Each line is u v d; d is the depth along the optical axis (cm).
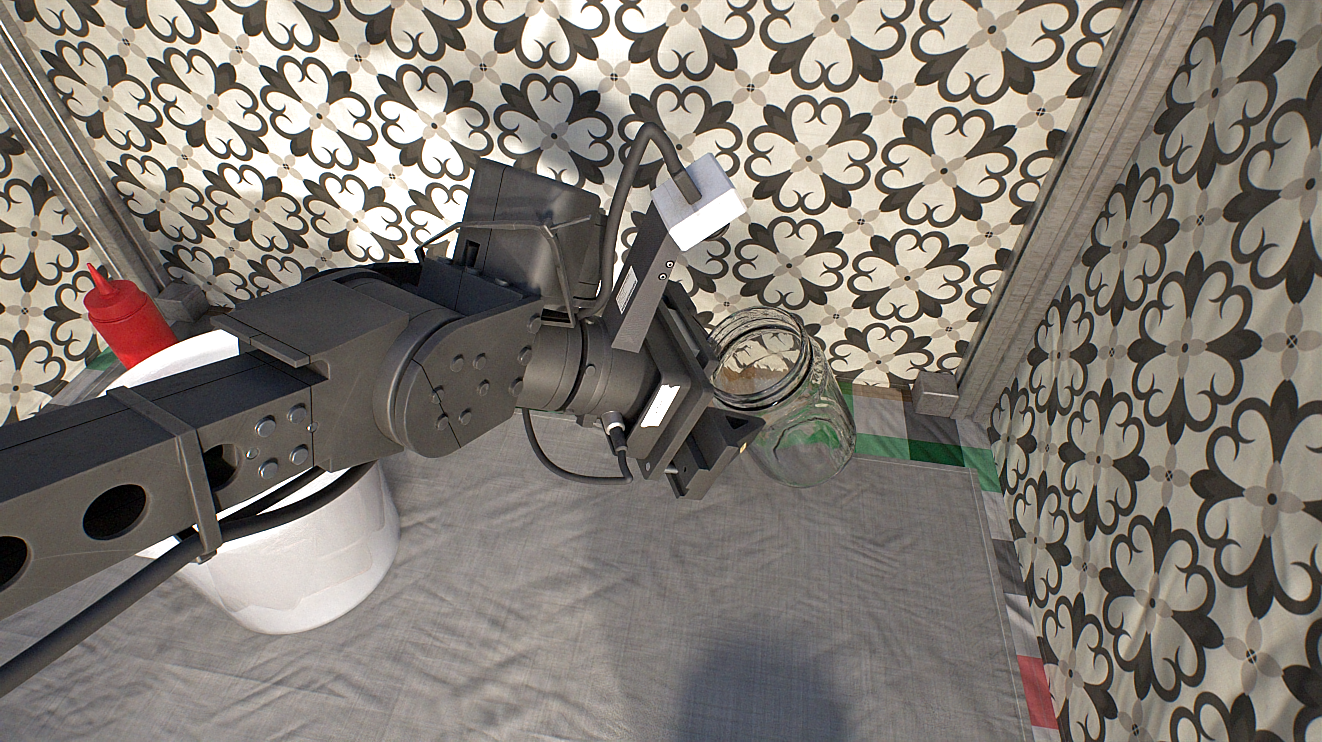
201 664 55.8
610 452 72.4
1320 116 35.3
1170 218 47.1
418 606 59.8
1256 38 40.7
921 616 59.7
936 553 64.2
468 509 67.0
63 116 70.3
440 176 69.3
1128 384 49.8
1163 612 42.9
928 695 54.9
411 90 63.1
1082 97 54.0
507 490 68.7
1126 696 45.5
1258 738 34.4
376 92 63.8
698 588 61.4
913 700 54.6
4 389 71.4
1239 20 42.4
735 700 54.5
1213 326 41.6
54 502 16.0
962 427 75.7
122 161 74.4
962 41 52.8
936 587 61.7
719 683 55.4
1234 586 37.4
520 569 62.5
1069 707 52.1
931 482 70.1
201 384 20.7
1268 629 34.7
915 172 60.9
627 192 30.2
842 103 57.6
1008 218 62.5
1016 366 69.7
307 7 59.1
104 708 53.2
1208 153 43.9
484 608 59.7
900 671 56.3
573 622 58.9
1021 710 54.2
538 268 30.0
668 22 55.3
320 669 55.7
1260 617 35.3
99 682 54.6
